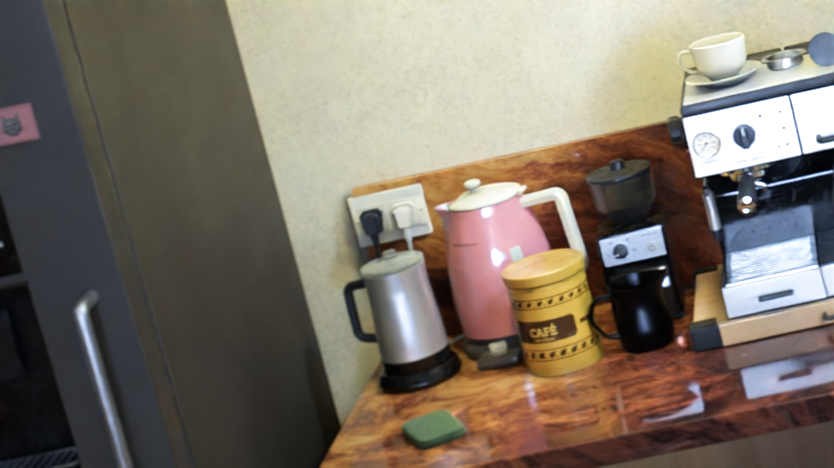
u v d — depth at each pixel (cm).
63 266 268.2
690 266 339.6
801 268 307.1
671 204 338.0
